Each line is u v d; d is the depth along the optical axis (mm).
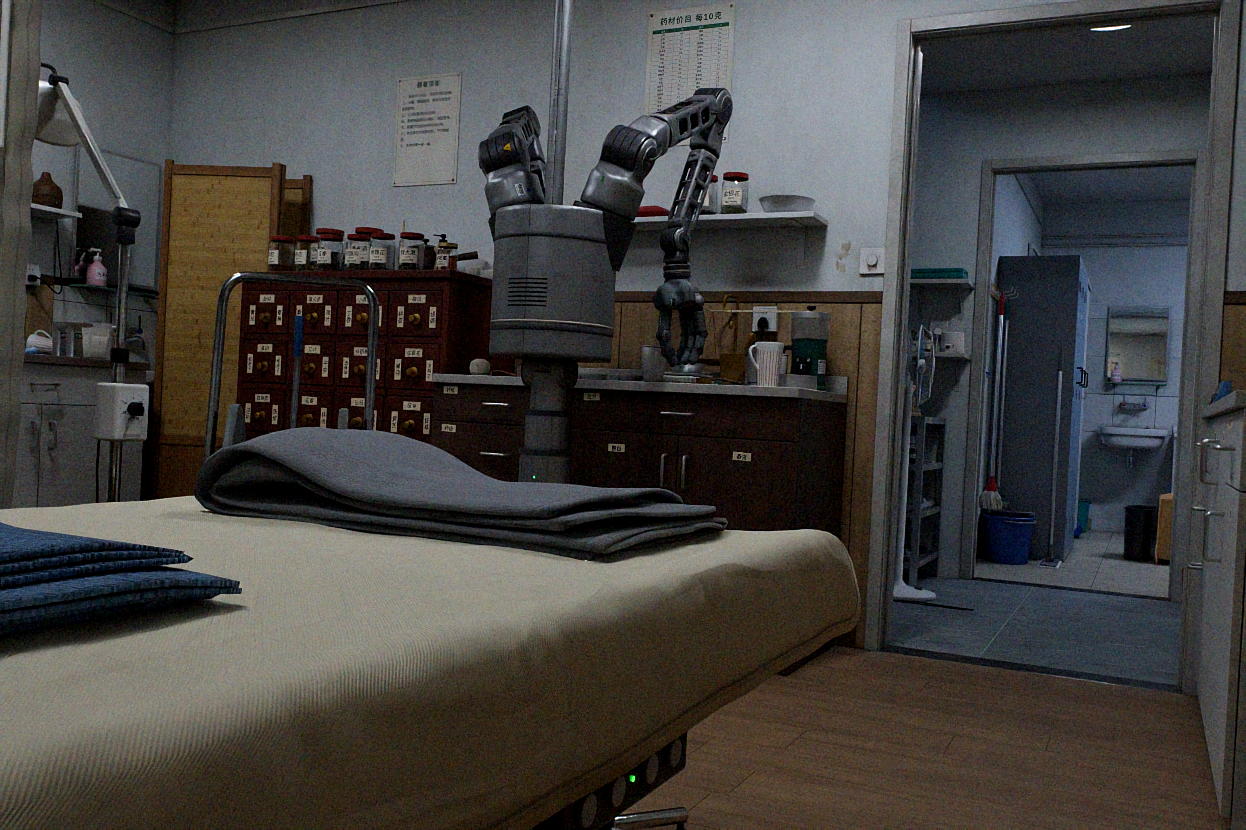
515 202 3088
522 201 3091
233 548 923
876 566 3617
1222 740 1976
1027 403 6457
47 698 468
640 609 777
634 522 1116
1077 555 6768
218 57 4955
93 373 4146
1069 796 2269
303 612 668
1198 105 5029
